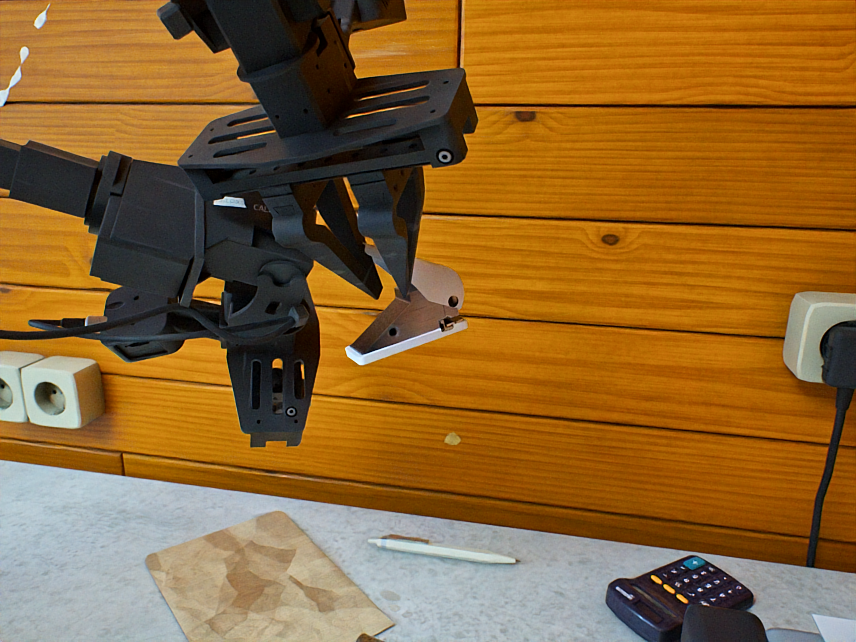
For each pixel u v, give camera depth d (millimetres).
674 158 543
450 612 529
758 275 554
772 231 543
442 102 287
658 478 621
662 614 500
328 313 647
